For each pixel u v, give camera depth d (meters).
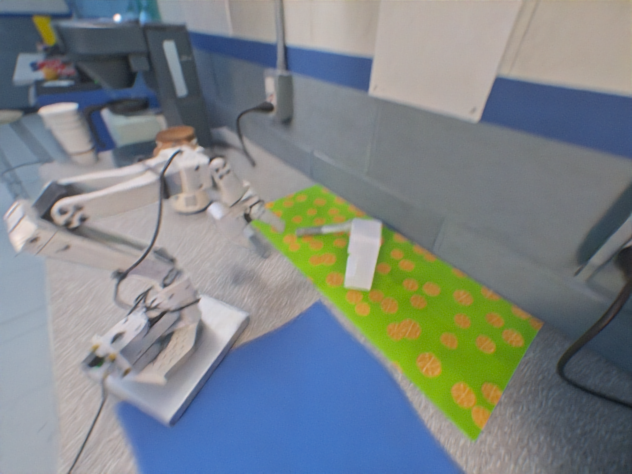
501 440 0.317
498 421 0.332
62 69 2.064
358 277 0.455
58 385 0.356
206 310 0.426
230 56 0.900
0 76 3.865
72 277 0.498
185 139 0.633
